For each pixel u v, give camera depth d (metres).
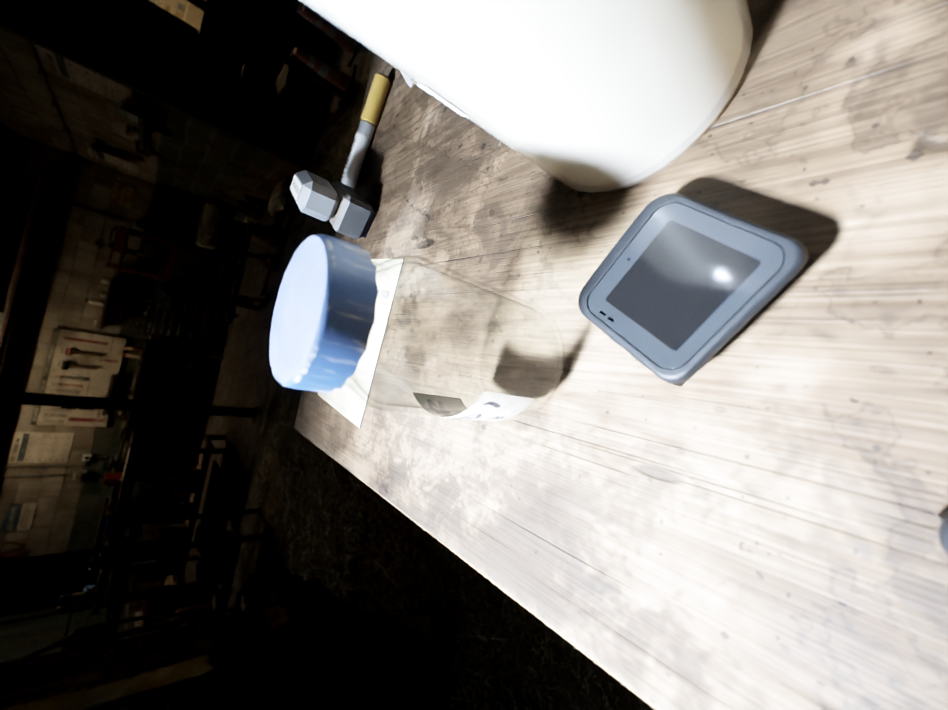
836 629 0.102
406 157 0.344
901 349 0.102
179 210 5.293
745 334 0.128
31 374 4.747
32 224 4.493
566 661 0.990
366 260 0.122
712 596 0.123
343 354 0.114
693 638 0.124
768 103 0.136
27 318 4.688
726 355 0.131
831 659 0.101
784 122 0.131
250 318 4.570
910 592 0.094
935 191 0.102
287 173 4.191
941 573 0.091
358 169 0.413
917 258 0.102
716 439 0.129
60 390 4.893
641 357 0.136
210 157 4.155
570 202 0.194
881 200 0.110
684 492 0.134
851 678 0.098
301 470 2.555
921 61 0.109
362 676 1.232
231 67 3.752
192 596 4.021
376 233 0.363
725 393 0.130
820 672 0.102
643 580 0.138
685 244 0.132
